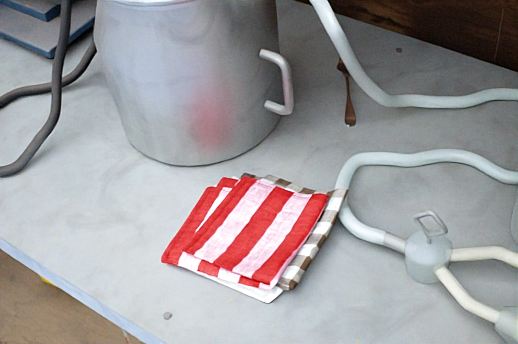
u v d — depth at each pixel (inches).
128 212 31.08
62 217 31.25
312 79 35.81
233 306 27.38
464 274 27.30
